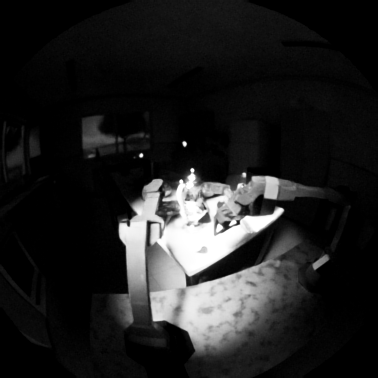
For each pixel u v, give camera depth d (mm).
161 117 3588
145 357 152
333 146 1301
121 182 1526
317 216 1851
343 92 601
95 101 2372
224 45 912
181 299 426
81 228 1859
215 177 2720
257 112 2278
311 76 929
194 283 516
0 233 284
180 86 2677
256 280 480
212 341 253
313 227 1718
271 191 316
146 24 395
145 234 283
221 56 1241
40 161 2021
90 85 1622
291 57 707
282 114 1547
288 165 1785
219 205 834
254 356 163
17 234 553
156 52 1105
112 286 1004
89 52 596
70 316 542
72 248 1394
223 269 1256
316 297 298
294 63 826
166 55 1230
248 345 214
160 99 3326
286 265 522
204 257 494
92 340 185
